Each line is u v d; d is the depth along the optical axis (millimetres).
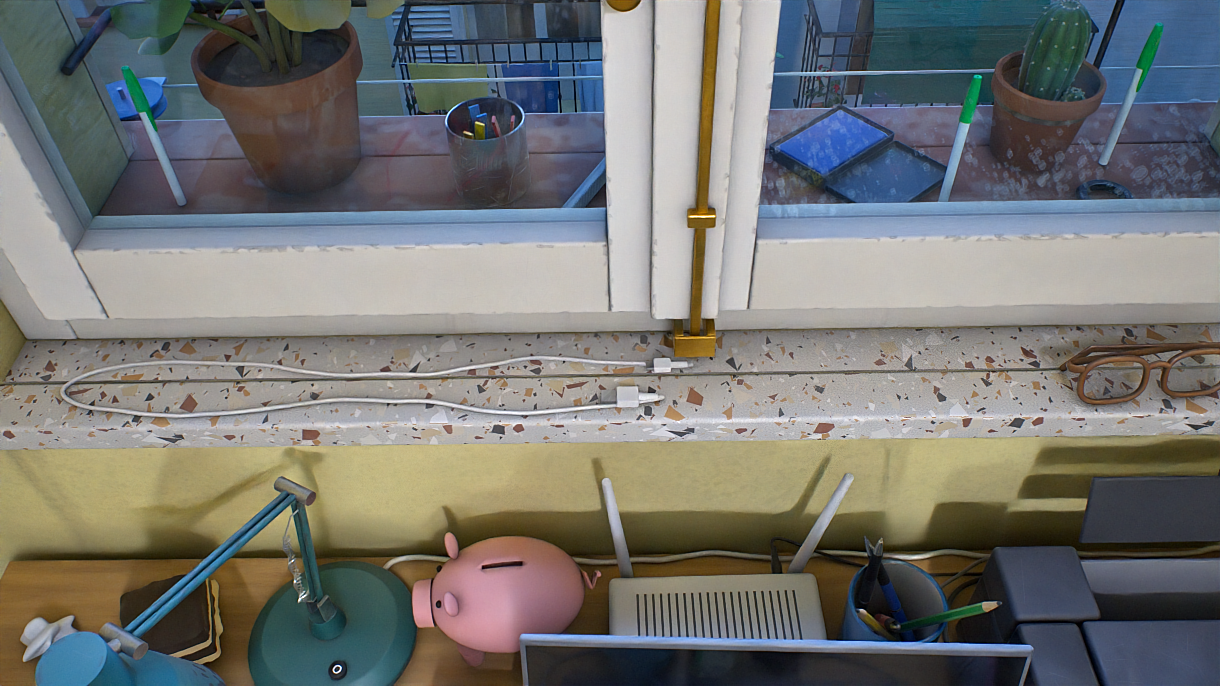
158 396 776
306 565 806
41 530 948
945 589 909
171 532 950
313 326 808
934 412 748
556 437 762
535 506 917
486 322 805
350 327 809
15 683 864
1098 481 754
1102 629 726
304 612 875
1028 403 752
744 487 895
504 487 895
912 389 765
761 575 886
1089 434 759
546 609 806
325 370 791
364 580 900
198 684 682
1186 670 703
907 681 636
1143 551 932
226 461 867
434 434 760
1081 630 739
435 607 820
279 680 836
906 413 748
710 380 776
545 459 865
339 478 886
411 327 809
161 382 789
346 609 875
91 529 946
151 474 881
